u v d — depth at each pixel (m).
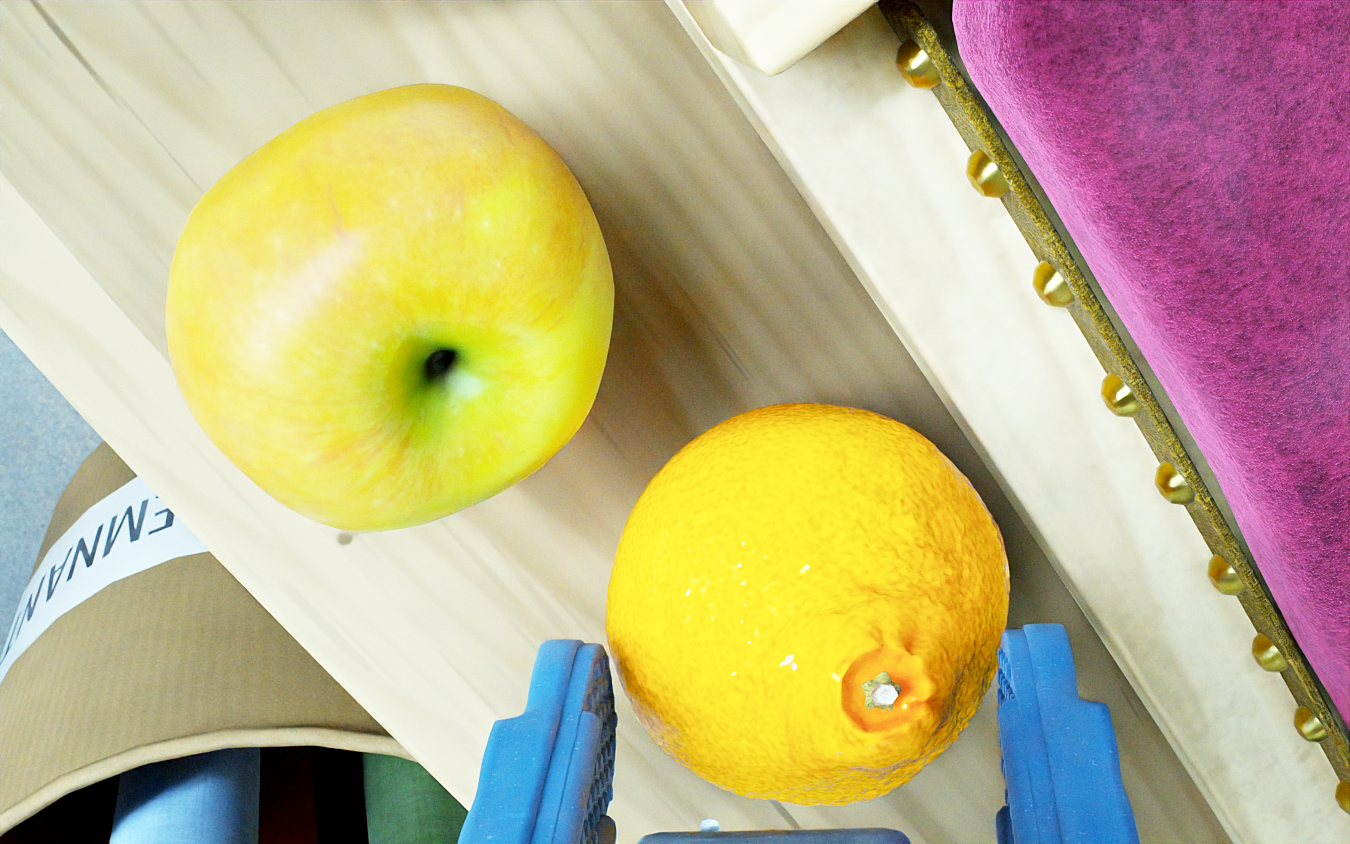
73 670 0.733
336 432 0.217
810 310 0.302
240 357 0.212
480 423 0.233
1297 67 0.235
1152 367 0.281
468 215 0.214
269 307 0.211
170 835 0.714
